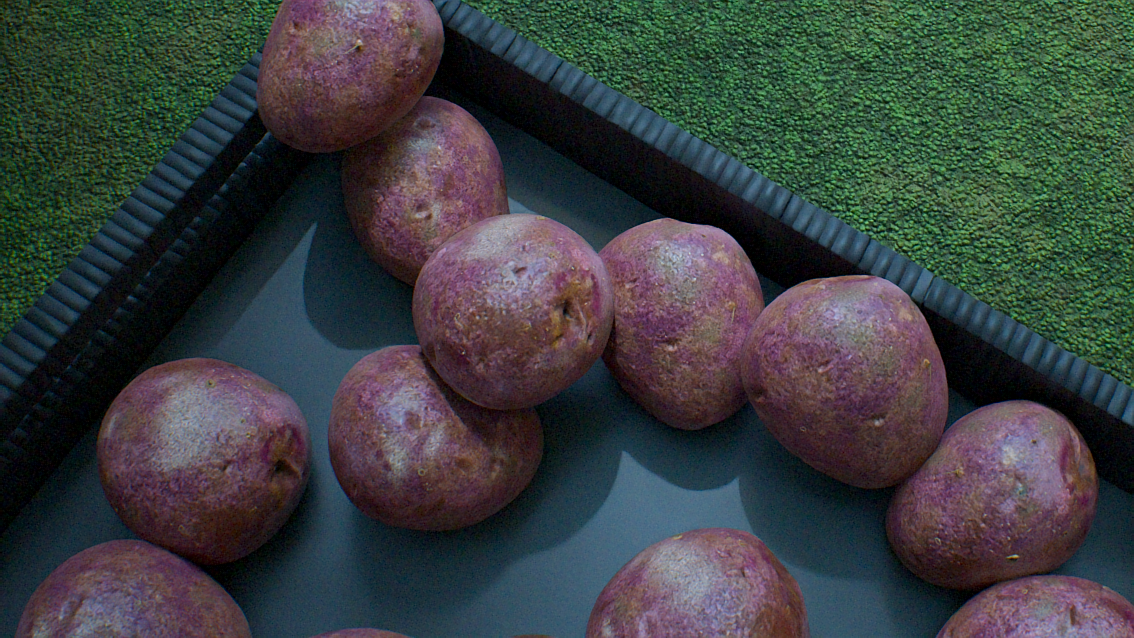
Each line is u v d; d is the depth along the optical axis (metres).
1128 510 0.498
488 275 0.442
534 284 0.441
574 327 0.448
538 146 0.565
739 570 0.439
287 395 0.484
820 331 0.440
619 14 0.615
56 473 0.505
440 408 0.453
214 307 0.534
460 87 0.573
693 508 0.499
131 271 0.483
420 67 0.476
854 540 0.493
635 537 0.494
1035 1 0.616
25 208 0.573
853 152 0.583
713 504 0.499
